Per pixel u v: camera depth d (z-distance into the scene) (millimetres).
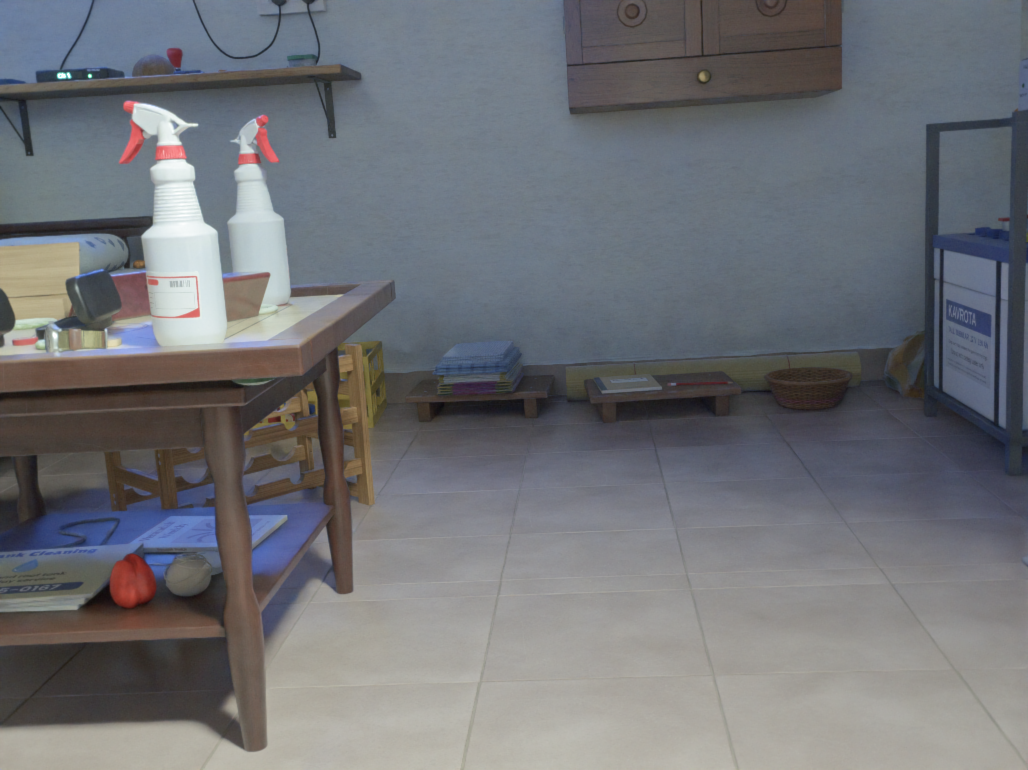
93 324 1513
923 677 1445
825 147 3237
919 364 3033
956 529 1996
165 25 3288
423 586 1872
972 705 1367
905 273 3287
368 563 2002
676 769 1260
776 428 2824
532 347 3394
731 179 3269
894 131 3217
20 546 1711
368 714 1434
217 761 1342
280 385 1519
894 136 3220
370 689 1504
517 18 3224
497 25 3231
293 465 2747
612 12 2904
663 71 2917
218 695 1516
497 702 1444
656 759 1283
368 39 3260
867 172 3242
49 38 3316
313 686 1525
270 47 3281
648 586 1811
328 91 3288
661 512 2193
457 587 1858
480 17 3230
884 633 1583
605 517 2183
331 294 1858
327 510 1796
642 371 3258
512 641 1629
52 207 3406
